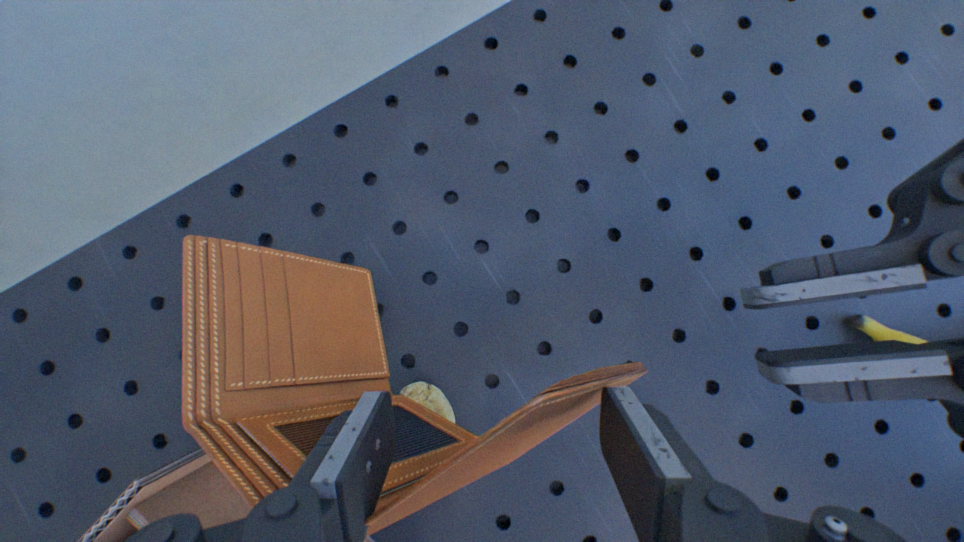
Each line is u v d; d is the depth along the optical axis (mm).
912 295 316
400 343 309
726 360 311
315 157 320
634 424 89
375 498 95
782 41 331
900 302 315
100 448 301
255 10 499
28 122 472
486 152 322
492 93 326
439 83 326
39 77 435
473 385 307
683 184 321
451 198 331
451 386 307
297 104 688
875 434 307
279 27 538
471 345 310
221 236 315
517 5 332
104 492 299
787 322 313
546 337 311
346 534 78
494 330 311
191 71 526
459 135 323
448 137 323
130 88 502
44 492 299
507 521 309
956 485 305
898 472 305
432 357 309
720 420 307
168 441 302
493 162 321
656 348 311
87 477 300
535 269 315
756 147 337
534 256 316
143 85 508
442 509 300
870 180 323
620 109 326
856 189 322
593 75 328
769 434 306
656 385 309
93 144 545
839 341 312
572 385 84
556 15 332
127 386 308
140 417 303
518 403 307
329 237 315
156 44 471
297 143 321
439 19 689
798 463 305
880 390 104
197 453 245
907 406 309
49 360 309
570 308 313
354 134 322
